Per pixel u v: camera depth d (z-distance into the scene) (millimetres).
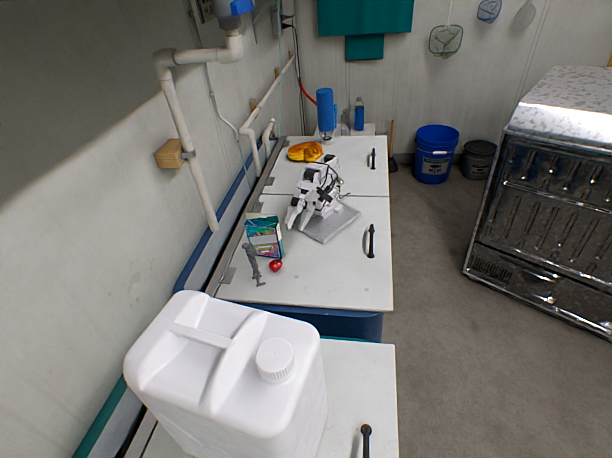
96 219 701
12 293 545
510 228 1612
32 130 567
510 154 1442
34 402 589
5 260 533
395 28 2254
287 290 922
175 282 997
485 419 1388
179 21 974
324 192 907
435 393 1478
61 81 616
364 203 1194
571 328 1667
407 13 2197
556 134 1290
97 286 709
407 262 2076
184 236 1038
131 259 808
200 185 957
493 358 1578
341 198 1180
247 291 929
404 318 1777
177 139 930
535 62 2343
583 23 2182
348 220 1103
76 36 645
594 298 1536
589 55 2282
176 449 647
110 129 730
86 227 677
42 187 585
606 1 2107
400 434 1368
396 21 2228
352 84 2600
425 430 1373
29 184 564
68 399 653
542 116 1322
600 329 1584
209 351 490
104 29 709
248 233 979
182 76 997
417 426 1386
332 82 2612
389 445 625
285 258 1015
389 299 874
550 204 1439
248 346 476
